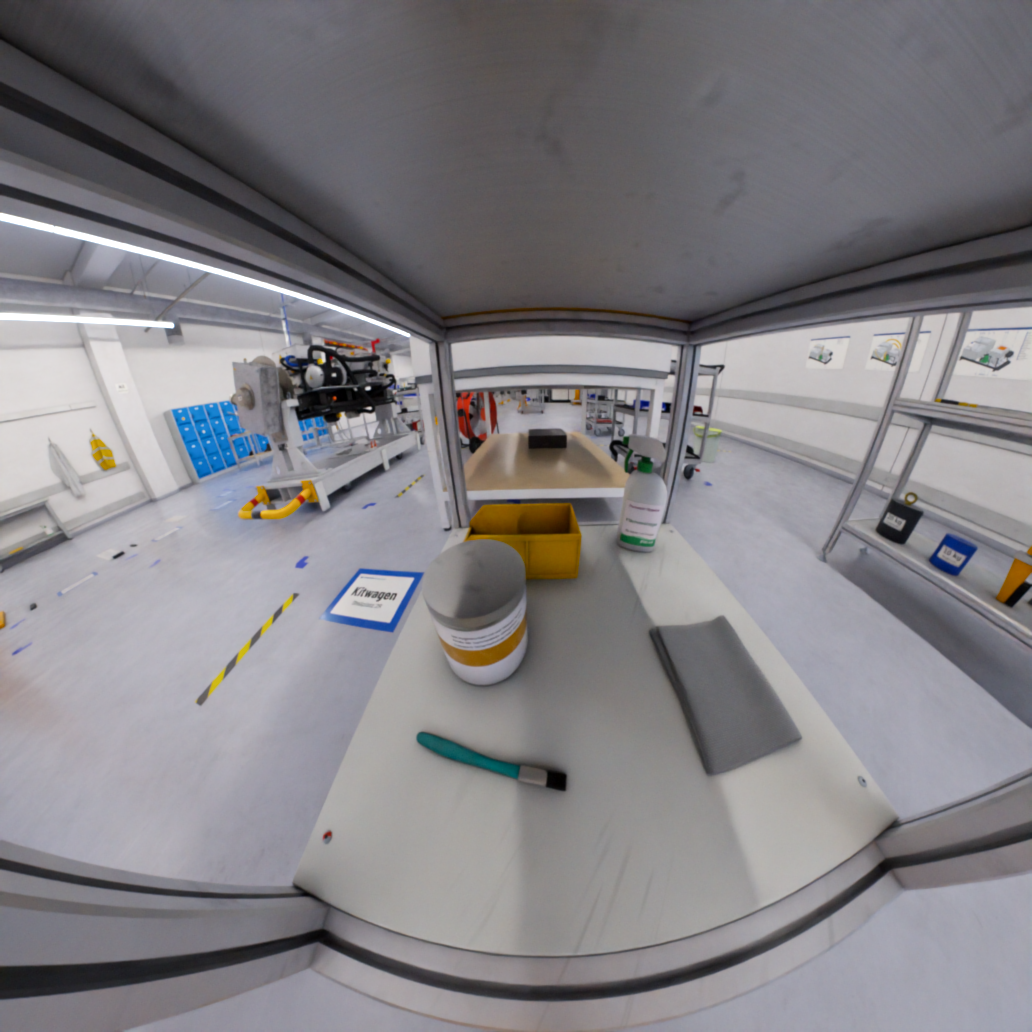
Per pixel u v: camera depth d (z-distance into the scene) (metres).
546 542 0.381
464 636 0.207
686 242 0.153
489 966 0.068
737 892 0.076
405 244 0.161
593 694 0.239
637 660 0.269
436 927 0.080
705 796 0.136
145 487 2.406
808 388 2.296
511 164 0.096
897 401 0.437
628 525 0.455
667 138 0.069
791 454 2.728
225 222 0.054
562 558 0.394
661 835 0.121
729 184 0.084
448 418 0.471
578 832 0.133
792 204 0.077
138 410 2.053
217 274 2.605
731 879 0.083
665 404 1.669
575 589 0.390
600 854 0.118
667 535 0.514
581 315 0.380
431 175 0.097
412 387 3.310
